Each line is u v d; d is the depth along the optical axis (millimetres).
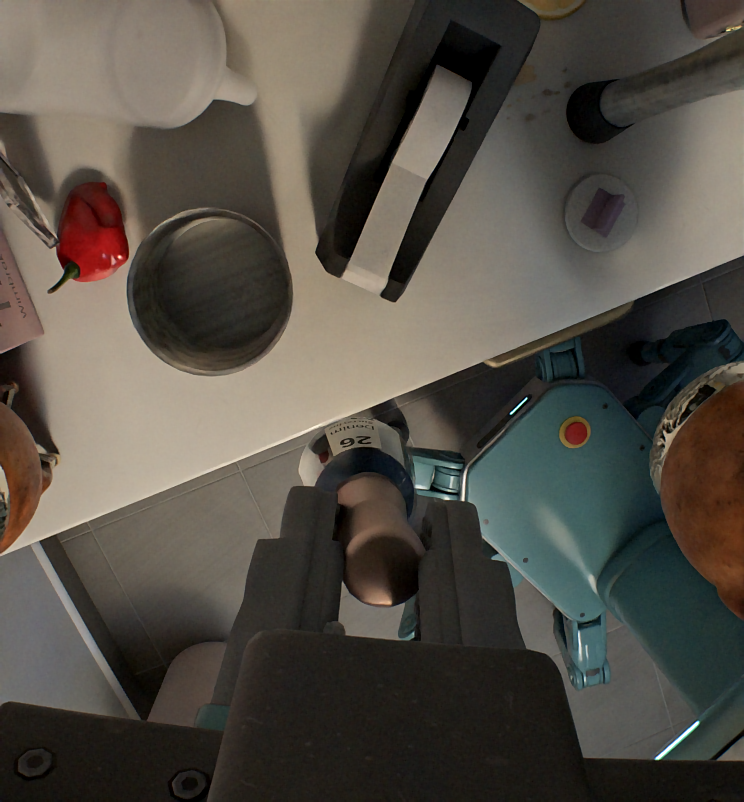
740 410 265
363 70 386
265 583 128
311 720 61
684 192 417
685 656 879
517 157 404
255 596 125
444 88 335
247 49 378
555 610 1328
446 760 59
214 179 391
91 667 1251
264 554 136
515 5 325
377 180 366
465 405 1330
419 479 1096
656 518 1120
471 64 362
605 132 380
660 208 418
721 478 257
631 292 427
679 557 1026
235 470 1314
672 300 1327
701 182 417
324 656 69
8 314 359
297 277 406
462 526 152
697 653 866
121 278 397
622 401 1358
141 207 390
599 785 83
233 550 1345
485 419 1339
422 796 55
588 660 1193
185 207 392
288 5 375
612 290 425
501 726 63
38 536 422
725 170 417
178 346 377
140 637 1365
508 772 58
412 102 387
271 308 405
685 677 860
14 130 374
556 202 411
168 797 75
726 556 260
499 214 410
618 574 1097
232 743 59
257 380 416
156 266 382
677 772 85
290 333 412
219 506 1325
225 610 1369
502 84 345
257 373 415
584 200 409
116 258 375
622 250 421
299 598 125
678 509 278
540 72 395
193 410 416
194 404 415
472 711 64
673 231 421
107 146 381
